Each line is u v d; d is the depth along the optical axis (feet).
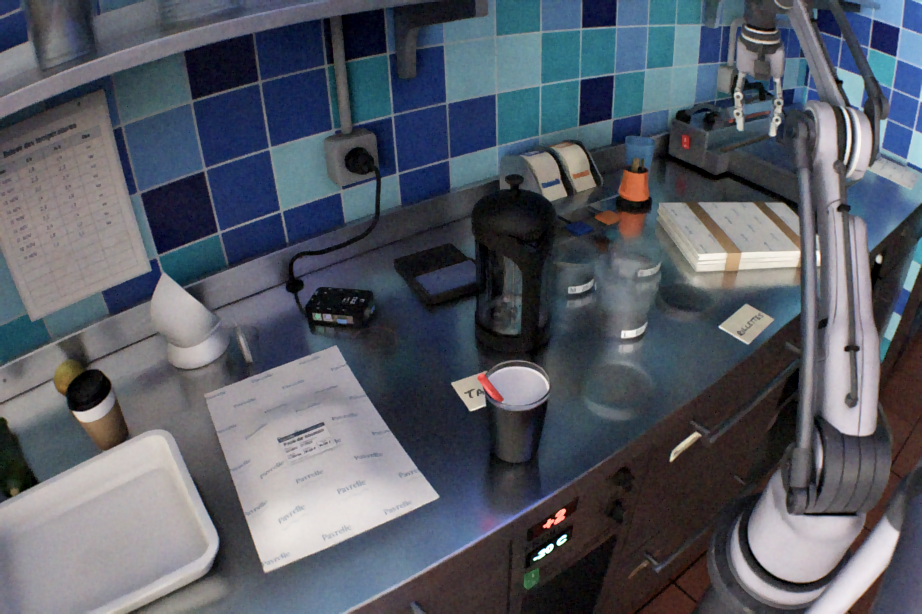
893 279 4.681
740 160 4.109
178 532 1.817
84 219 2.315
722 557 1.696
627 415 2.267
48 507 1.799
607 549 2.879
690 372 2.452
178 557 1.732
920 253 5.098
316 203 3.087
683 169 4.318
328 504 1.887
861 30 4.691
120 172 2.333
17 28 1.691
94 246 2.407
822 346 1.452
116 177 2.330
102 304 2.577
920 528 0.433
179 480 1.988
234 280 2.934
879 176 4.467
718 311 2.805
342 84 2.758
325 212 3.147
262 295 3.035
